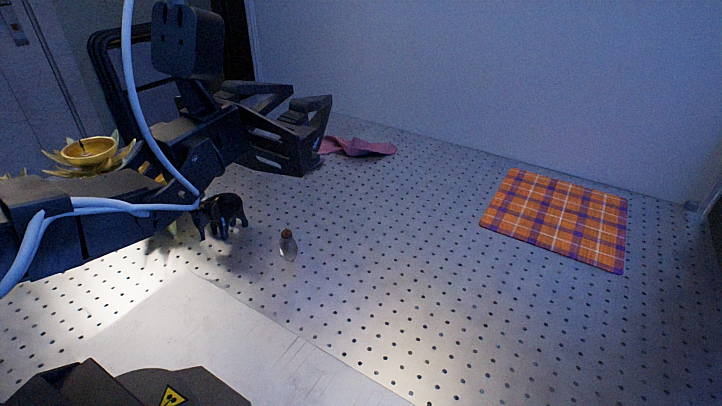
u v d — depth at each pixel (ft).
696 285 2.071
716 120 2.369
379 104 3.617
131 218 0.837
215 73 0.895
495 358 1.690
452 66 3.073
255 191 2.731
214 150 0.950
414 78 3.298
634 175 2.763
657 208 2.655
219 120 0.987
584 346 1.749
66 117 4.988
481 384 1.591
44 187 0.734
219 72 0.903
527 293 2.001
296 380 1.536
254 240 2.300
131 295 1.939
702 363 1.690
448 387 1.578
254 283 2.021
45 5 4.394
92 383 1.040
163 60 0.883
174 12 0.834
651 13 2.285
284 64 3.994
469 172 3.007
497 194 2.748
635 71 2.463
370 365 1.652
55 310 1.855
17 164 4.691
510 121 3.044
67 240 0.729
